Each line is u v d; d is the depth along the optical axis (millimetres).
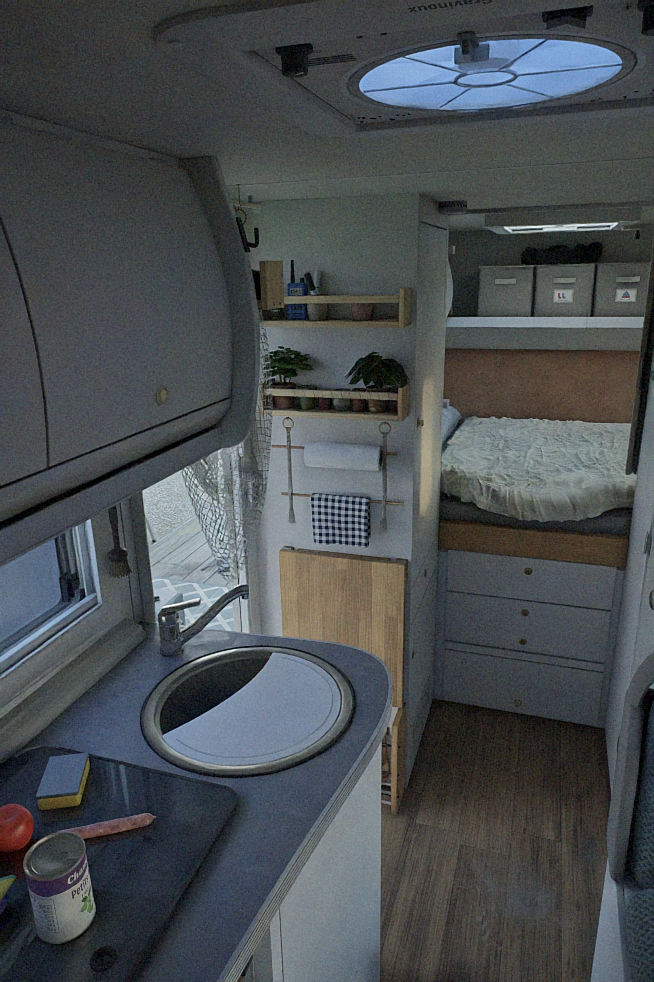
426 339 2048
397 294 1871
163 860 986
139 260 971
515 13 511
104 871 970
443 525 2596
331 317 1949
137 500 1603
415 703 2413
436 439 2393
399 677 2182
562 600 2540
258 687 1406
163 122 902
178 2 507
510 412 3806
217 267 1190
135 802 1096
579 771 2435
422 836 2171
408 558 2102
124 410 950
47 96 760
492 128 987
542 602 2574
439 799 2321
